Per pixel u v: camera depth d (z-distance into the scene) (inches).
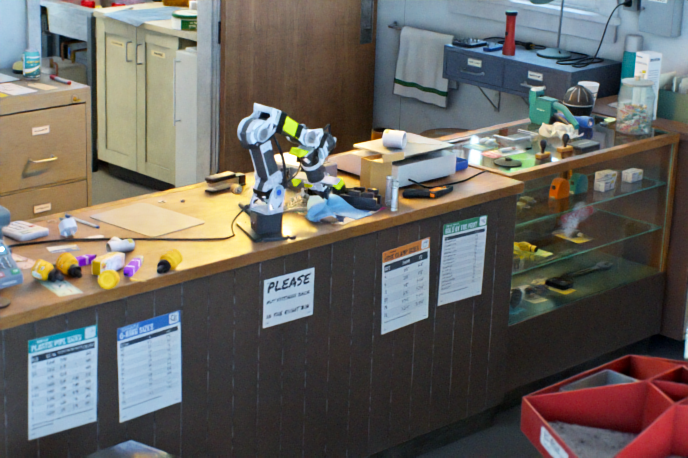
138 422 176.78
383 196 204.16
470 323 214.18
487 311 216.16
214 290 179.99
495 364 220.31
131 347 173.36
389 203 199.85
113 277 166.74
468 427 221.80
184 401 180.89
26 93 235.67
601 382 149.59
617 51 269.12
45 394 166.67
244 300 183.66
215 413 184.79
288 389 192.42
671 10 256.64
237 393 186.51
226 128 284.70
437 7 296.06
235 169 288.48
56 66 362.80
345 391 199.78
